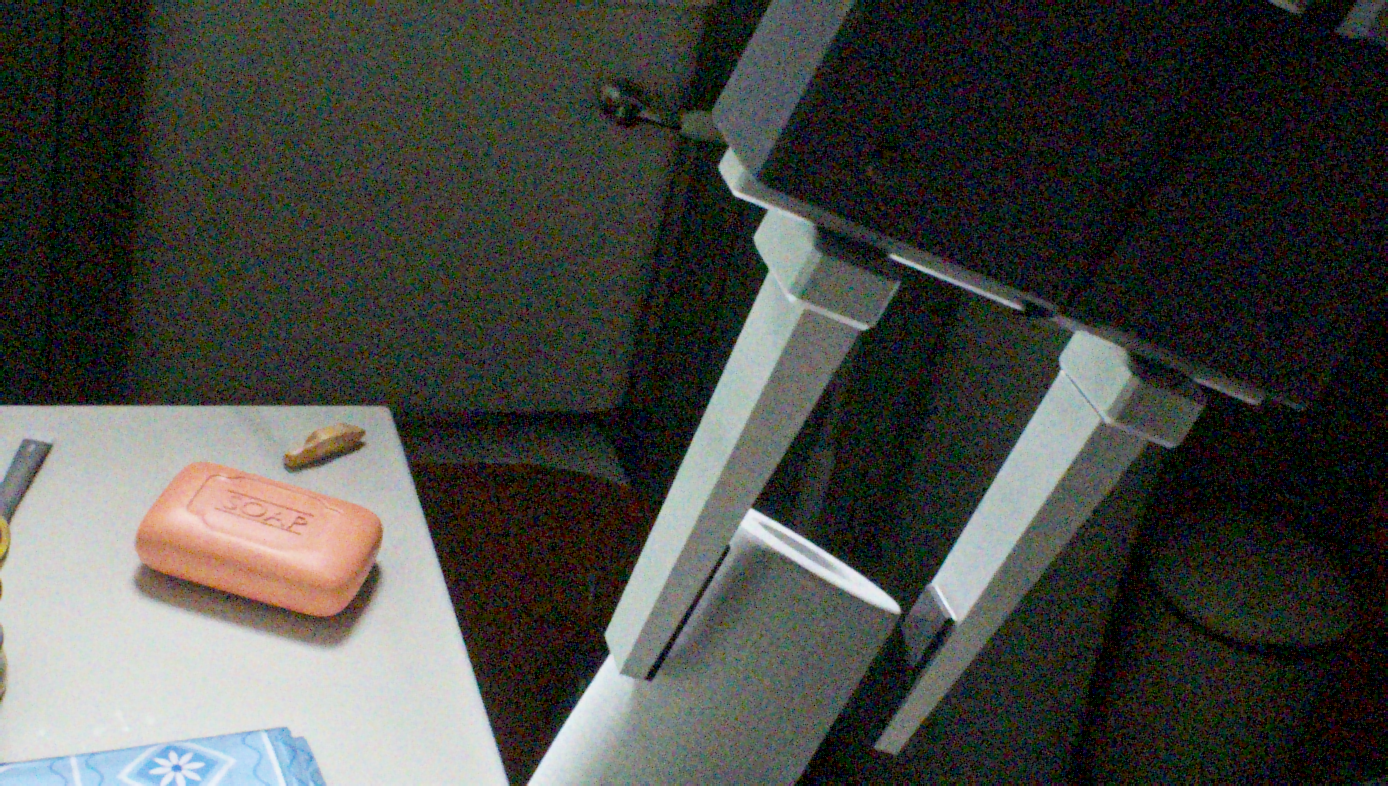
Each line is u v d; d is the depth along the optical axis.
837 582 0.404
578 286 1.669
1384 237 0.380
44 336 1.779
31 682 0.822
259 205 1.553
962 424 1.910
